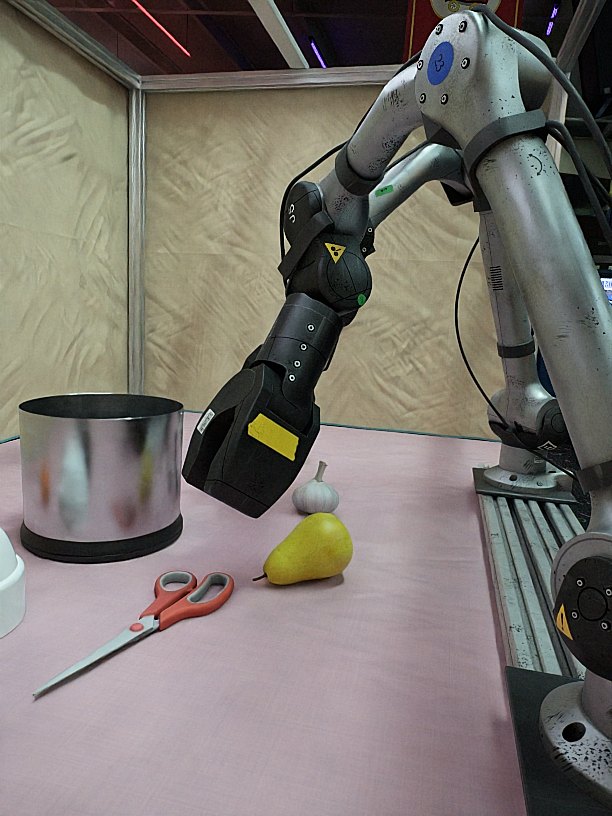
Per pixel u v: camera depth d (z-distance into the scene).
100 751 0.358
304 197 0.575
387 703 0.416
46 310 1.193
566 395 0.338
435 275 1.331
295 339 0.555
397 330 1.370
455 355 1.338
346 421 1.428
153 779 0.339
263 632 0.499
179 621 0.510
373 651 0.480
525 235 0.360
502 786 0.347
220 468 0.507
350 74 1.281
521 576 0.565
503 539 0.674
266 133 1.371
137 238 1.447
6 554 0.484
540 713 0.346
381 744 0.376
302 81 1.300
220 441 0.558
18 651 0.454
